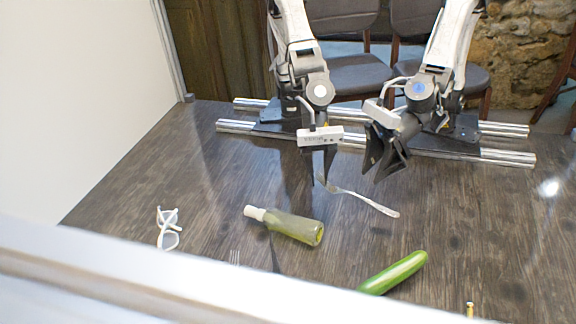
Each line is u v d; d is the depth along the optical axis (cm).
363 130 124.5
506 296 77.3
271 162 116.0
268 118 125.9
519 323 72.9
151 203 106.7
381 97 82.7
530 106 250.3
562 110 249.7
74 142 105.6
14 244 9.4
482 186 101.1
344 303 7.5
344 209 99.0
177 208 104.3
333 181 107.4
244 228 96.9
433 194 100.4
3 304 8.1
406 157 88.1
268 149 121.0
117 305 8.7
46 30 93.5
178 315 8.3
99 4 107.6
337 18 220.0
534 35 226.1
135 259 8.8
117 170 119.2
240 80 206.7
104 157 116.7
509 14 220.5
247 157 118.8
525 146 111.9
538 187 99.2
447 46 87.5
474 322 7.0
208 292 8.0
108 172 118.9
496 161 106.3
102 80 112.2
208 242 94.4
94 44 107.8
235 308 7.7
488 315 74.6
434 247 87.8
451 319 7.1
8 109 87.1
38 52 92.3
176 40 176.6
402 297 79.1
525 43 229.4
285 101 122.0
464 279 81.0
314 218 97.5
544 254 83.9
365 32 226.8
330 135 78.3
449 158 110.2
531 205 94.8
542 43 227.2
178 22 170.8
